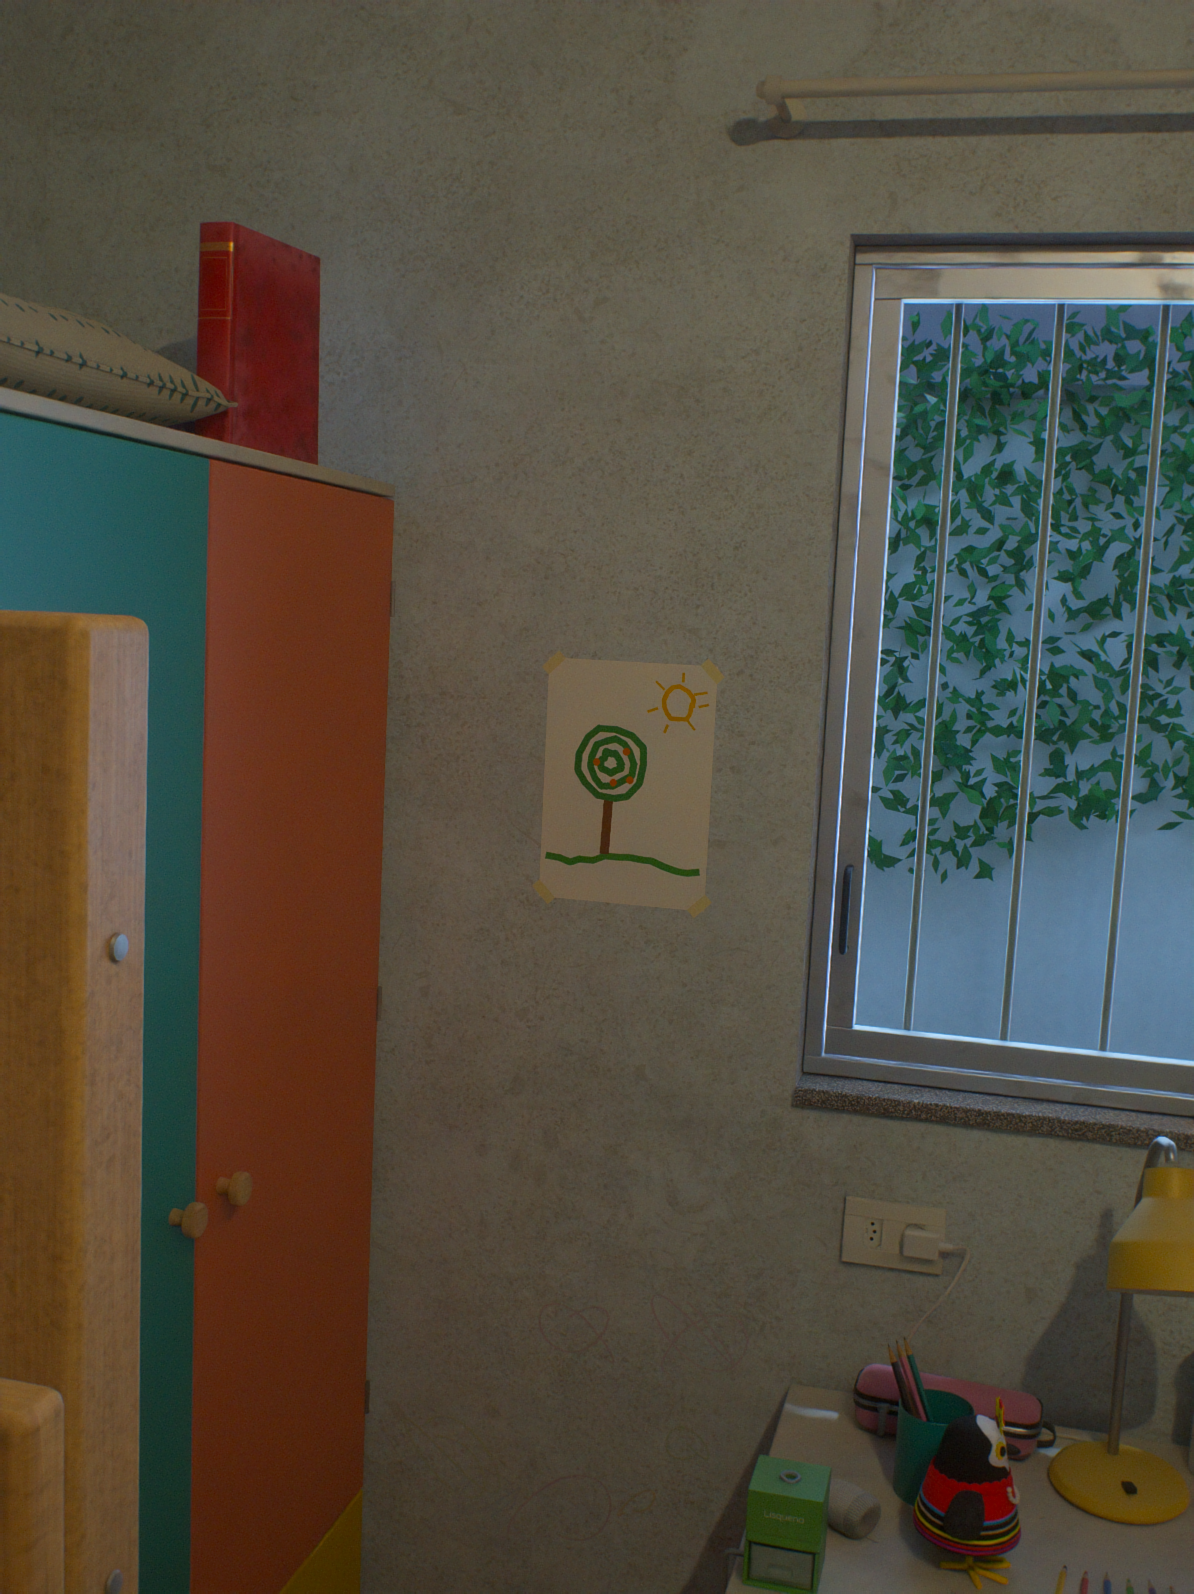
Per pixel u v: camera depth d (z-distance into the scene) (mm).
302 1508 1893
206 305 1649
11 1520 417
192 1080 1552
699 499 1874
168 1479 1562
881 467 1874
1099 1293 1848
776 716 1877
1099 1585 1539
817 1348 1942
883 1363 1922
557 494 1917
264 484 1603
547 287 1895
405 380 1951
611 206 1866
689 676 1898
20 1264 521
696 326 1855
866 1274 1917
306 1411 1883
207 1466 1643
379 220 1939
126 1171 543
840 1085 1917
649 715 1915
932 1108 1864
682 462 1875
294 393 1759
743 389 1848
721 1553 2001
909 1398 1704
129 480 1361
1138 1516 1644
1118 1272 1547
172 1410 1560
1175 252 1762
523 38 1872
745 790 1895
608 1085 1976
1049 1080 1898
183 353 2023
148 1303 1500
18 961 510
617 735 1927
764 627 1870
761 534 1860
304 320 1766
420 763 1996
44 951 507
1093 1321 1853
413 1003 2031
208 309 1648
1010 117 1744
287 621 1678
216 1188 1616
